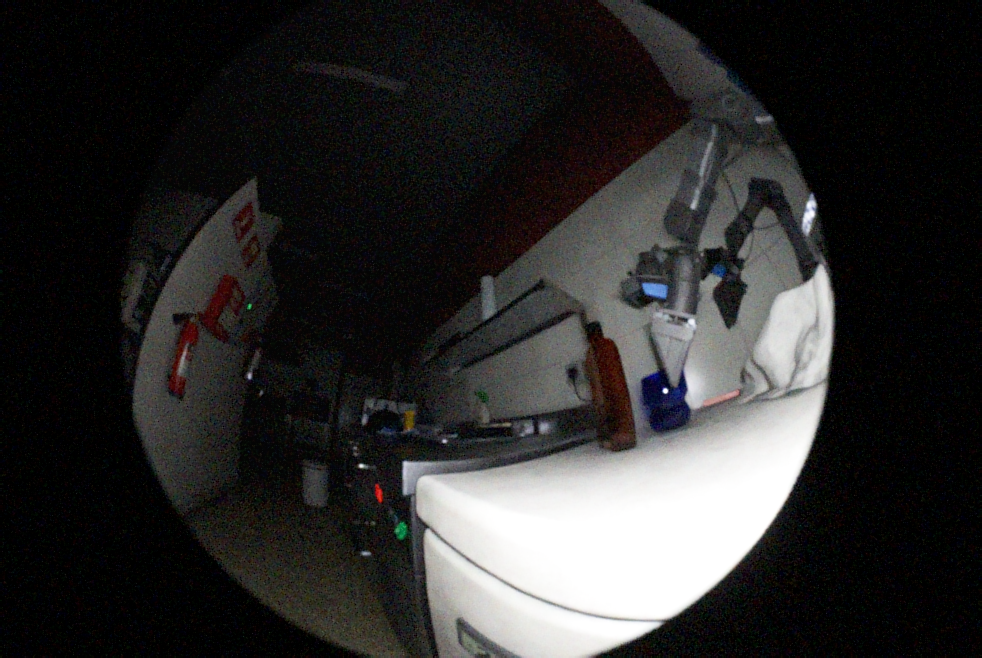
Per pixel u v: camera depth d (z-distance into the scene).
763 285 0.214
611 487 0.094
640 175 0.687
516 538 0.068
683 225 0.207
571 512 0.075
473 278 1.945
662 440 0.172
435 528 0.122
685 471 0.065
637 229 0.699
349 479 1.108
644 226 0.670
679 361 0.210
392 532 0.210
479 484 0.156
